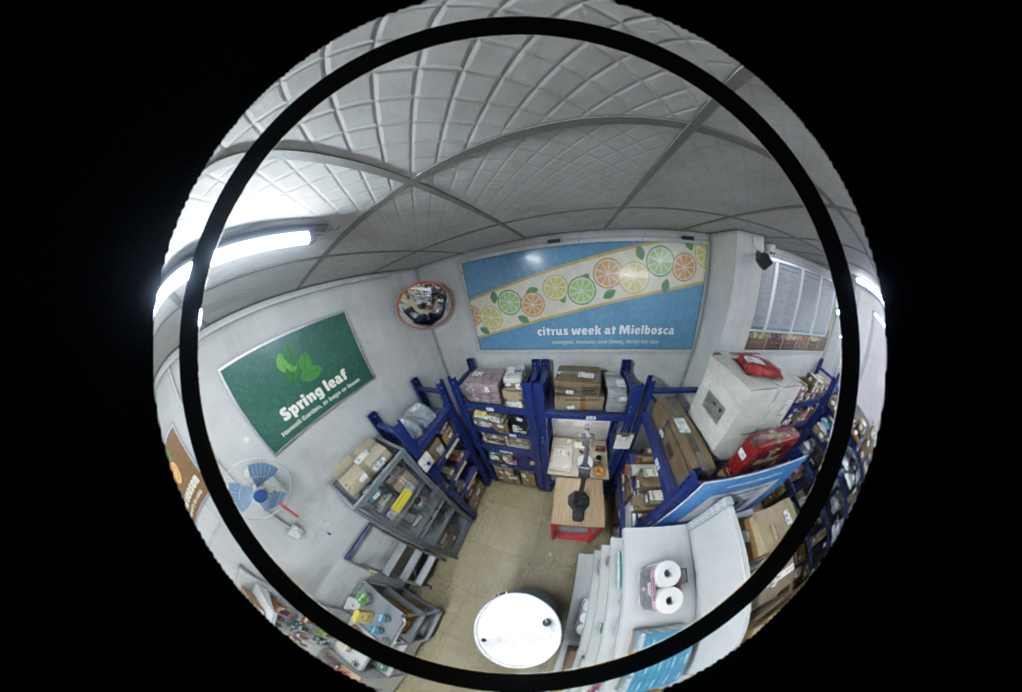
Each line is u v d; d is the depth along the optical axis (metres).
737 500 0.437
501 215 0.685
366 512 0.711
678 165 0.240
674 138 0.156
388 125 0.117
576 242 1.185
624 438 1.326
